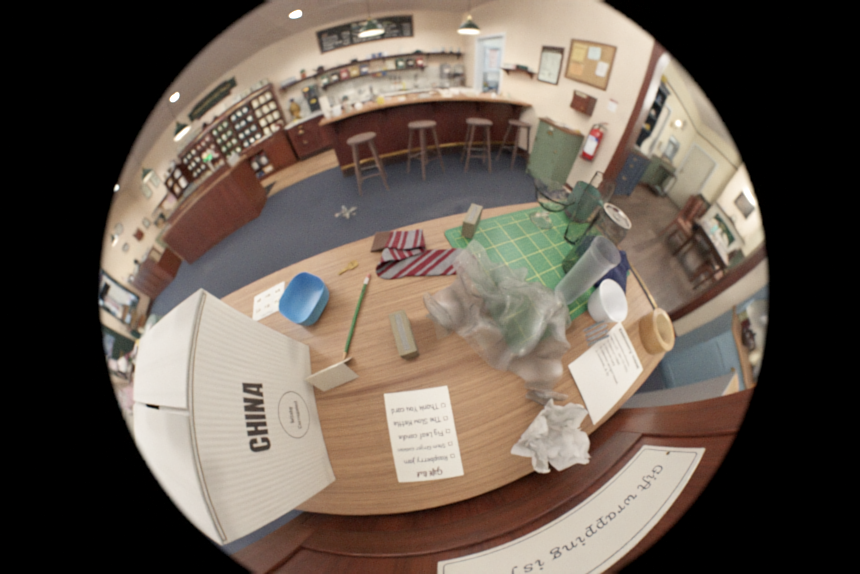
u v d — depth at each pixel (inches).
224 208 65.81
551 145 61.54
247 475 2.94
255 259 65.53
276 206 85.40
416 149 84.54
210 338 4.24
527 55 45.48
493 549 3.05
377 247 15.76
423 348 12.04
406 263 15.03
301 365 10.39
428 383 10.99
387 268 14.88
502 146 84.33
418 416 9.96
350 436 9.31
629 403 28.99
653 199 91.58
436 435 9.37
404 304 13.55
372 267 15.19
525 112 75.16
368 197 77.79
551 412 8.28
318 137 105.43
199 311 3.94
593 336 10.75
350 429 9.54
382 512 6.71
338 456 8.57
